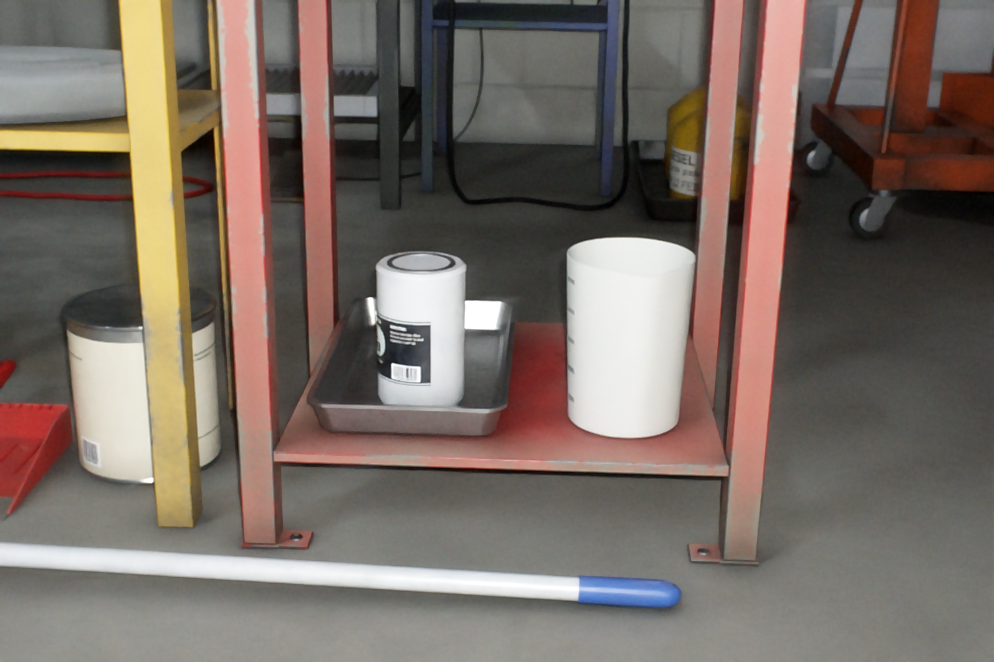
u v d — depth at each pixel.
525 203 2.879
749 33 3.397
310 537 1.419
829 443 1.686
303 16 1.618
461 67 3.455
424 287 1.363
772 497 1.537
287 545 1.402
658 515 1.489
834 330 2.107
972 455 1.658
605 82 2.871
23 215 2.709
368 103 2.995
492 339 1.699
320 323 1.745
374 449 1.374
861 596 1.329
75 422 1.711
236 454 1.626
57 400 1.780
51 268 2.359
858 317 2.171
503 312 1.720
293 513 1.480
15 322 2.079
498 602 1.307
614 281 1.347
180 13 3.441
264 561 1.304
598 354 1.384
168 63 1.295
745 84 3.438
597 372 1.391
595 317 1.372
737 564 1.383
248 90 1.248
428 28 2.850
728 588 1.340
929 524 1.479
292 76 3.367
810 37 3.342
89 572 1.349
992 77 3.081
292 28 3.442
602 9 3.116
